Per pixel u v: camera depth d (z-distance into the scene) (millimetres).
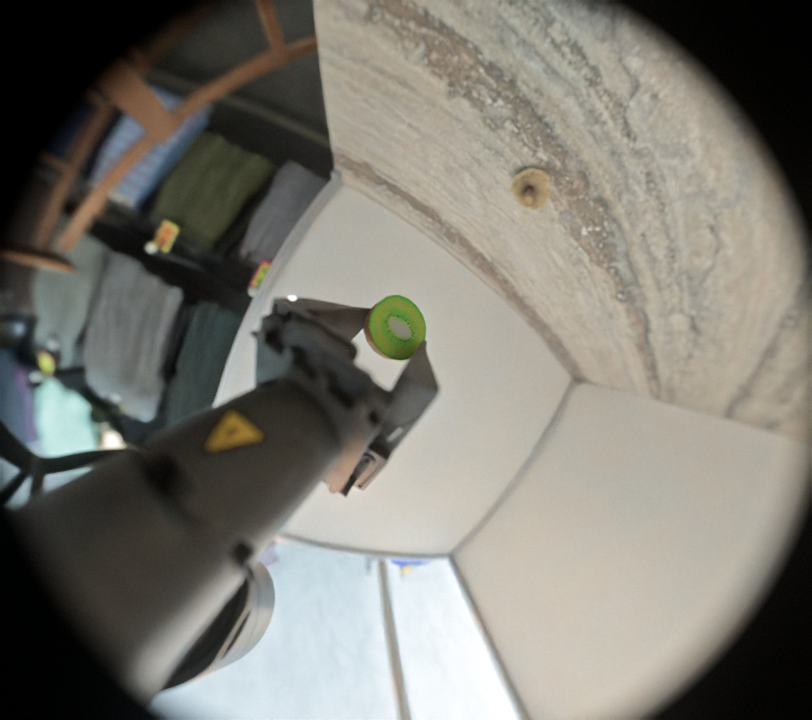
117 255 329
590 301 278
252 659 337
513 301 455
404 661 565
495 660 280
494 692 437
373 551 571
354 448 75
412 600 979
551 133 103
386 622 349
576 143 98
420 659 593
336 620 678
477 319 472
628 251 155
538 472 603
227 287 742
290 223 550
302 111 567
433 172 222
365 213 352
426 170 223
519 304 450
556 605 297
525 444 635
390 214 365
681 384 241
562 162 123
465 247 365
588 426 518
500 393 543
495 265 367
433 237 388
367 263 379
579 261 225
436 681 484
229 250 610
